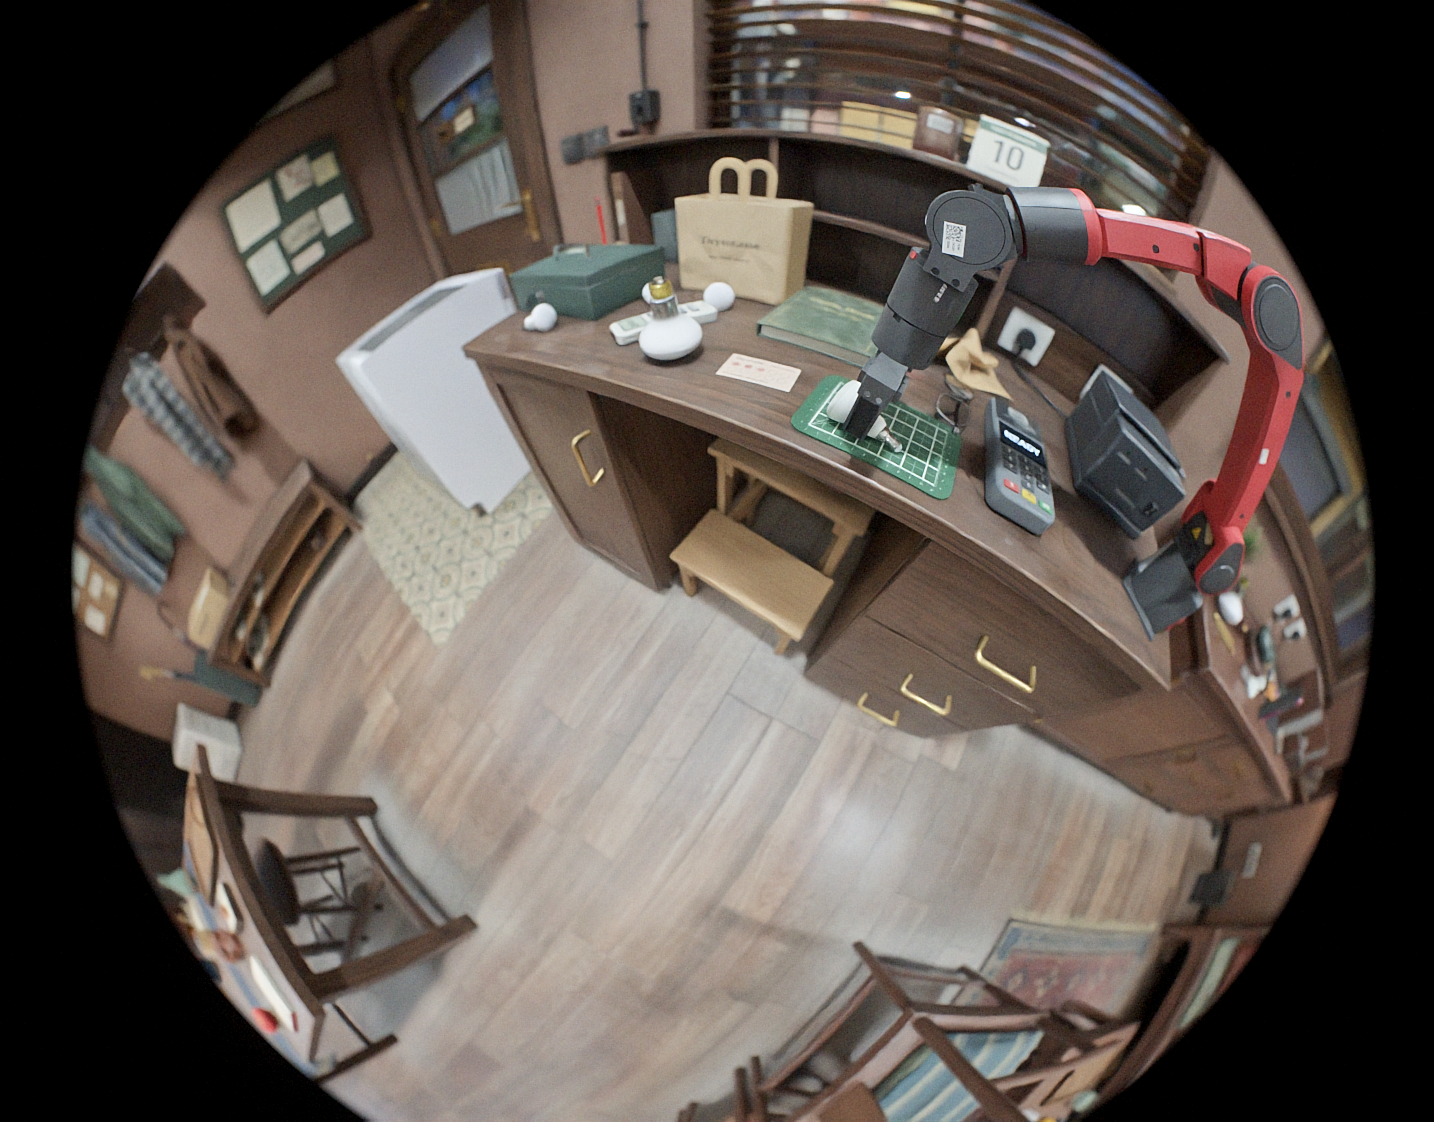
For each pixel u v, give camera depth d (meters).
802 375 0.393
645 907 0.713
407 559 1.199
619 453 0.585
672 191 0.538
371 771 0.800
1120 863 0.560
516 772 0.873
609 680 1.012
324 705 0.880
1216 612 0.279
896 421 0.355
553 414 0.561
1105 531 0.302
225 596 0.579
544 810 0.828
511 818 0.806
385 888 0.595
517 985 0.520
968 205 0.108
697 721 0.963
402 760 0.841
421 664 1.003
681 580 1.158
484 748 0.897
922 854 0.760
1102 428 0.276
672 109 0.336
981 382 0.410
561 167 0.524
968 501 0.309
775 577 0.884
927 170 0.294
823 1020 0.502
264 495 0.801
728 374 0.390
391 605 1.102
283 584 1.012
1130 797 0.692
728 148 0.402
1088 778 0.780
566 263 0.452
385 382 0.642
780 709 0.978
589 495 0.774
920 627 0.464
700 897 0.733
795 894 0.733
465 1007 0.411
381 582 1.148
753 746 0.932
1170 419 0.258
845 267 0.557
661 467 0.730
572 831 0.808
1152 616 0.233
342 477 1.248
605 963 0.610
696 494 0.956
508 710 0.957
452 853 0.723
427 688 0.967
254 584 0.801
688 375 0.390
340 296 0.715
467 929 0.561
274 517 0.796
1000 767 0.856
